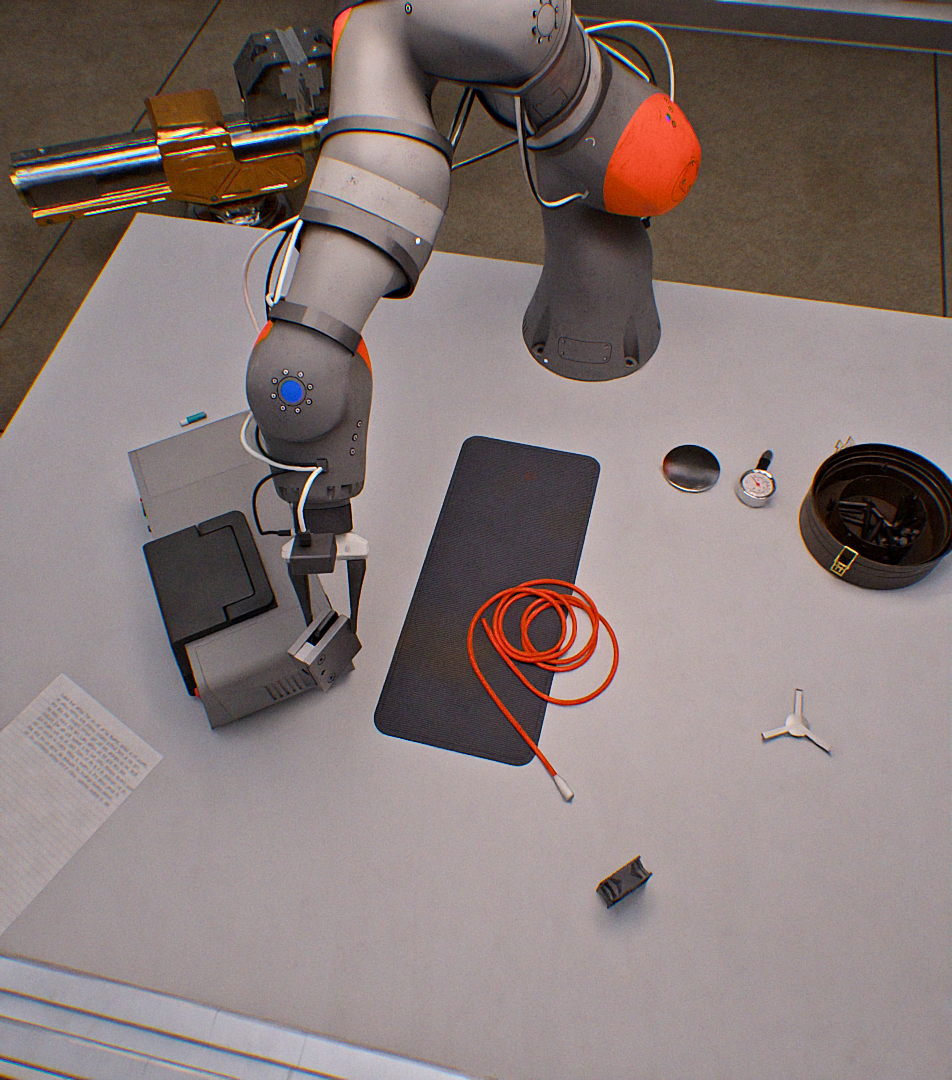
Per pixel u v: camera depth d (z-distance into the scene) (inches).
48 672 48.31
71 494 54.21
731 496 52.60
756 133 124.44
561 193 48.68
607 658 47.67
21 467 55.36
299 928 41.38
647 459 54.13
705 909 41.23
